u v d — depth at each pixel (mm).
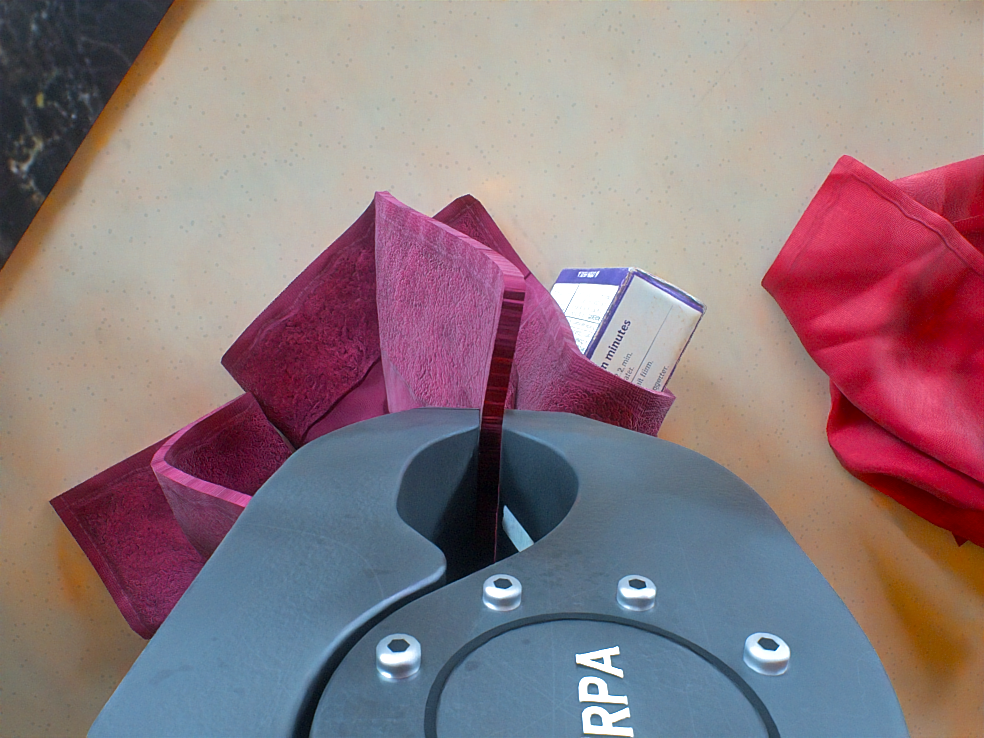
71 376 248
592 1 262
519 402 223
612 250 275
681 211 278
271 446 253
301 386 254
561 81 264
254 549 73
